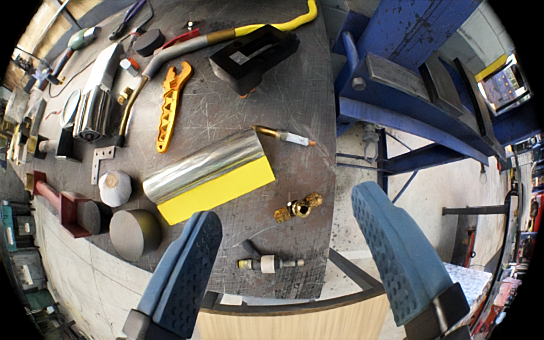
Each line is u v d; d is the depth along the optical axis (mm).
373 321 251
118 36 246
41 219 940
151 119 208
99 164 196
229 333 249
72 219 167
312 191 197
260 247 187
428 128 273
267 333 251
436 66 148
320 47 230
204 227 69
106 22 272
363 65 188
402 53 147
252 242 188
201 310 264
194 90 214
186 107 210
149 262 180
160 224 188
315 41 233
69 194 151
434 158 613
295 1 255
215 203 190
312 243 188
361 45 235
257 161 185
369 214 54
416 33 105
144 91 215
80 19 186
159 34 205
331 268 1020
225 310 277
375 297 263
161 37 214
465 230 813
